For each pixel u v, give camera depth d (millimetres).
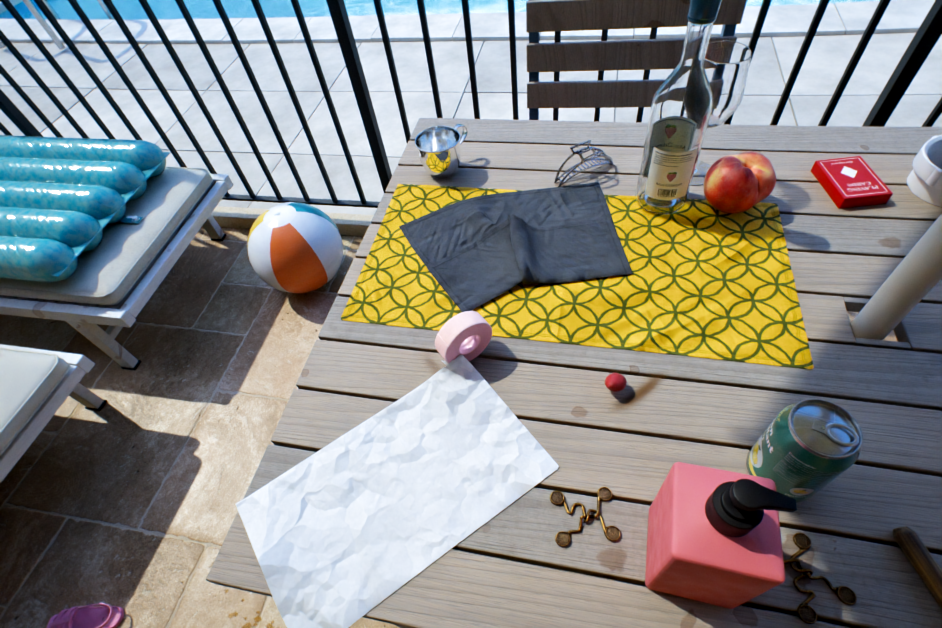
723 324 650
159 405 1552
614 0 1014
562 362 641
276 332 1680
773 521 389
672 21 1024
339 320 719
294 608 501
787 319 644
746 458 531
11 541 1342
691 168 716
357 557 523
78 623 1195
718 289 684
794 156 833
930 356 596
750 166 723
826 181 772
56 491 1415
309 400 644
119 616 1194
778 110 1271
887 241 706
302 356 1610
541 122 964
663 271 711
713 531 384
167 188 1625
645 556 498
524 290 717
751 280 687
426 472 571
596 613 473
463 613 484
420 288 738
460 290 725
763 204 772
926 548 466
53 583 1266
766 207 768
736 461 544
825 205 759
